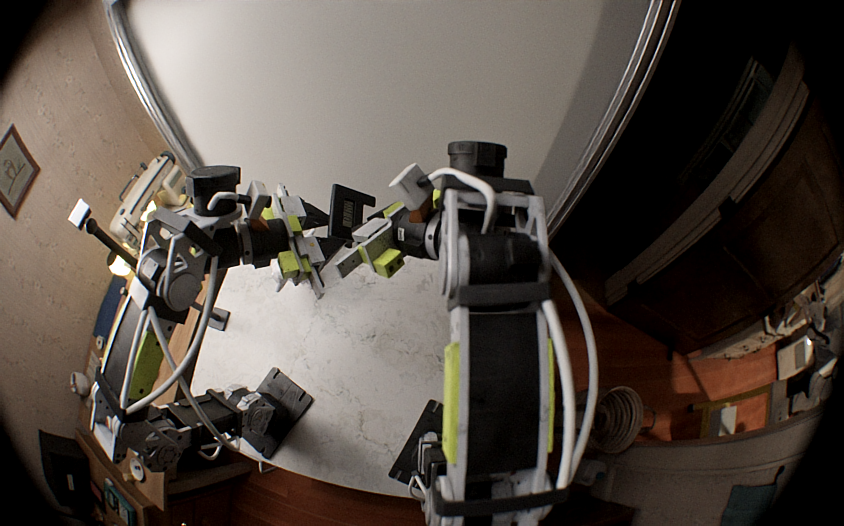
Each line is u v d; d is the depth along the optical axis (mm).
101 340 585
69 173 449
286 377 578
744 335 744
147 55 247
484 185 197
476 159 239
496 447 144
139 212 626
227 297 685
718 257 701
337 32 274
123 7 131
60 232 448
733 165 524
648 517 439
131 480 342
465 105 356
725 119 1276
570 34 226
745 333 740
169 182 729
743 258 590
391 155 461
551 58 263
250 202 286
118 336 177
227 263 302
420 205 279
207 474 674
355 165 492
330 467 483
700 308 933
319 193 576
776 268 427
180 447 223
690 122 1824
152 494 355
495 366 167
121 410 132
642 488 590
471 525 151
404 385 589
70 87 295
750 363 1059
